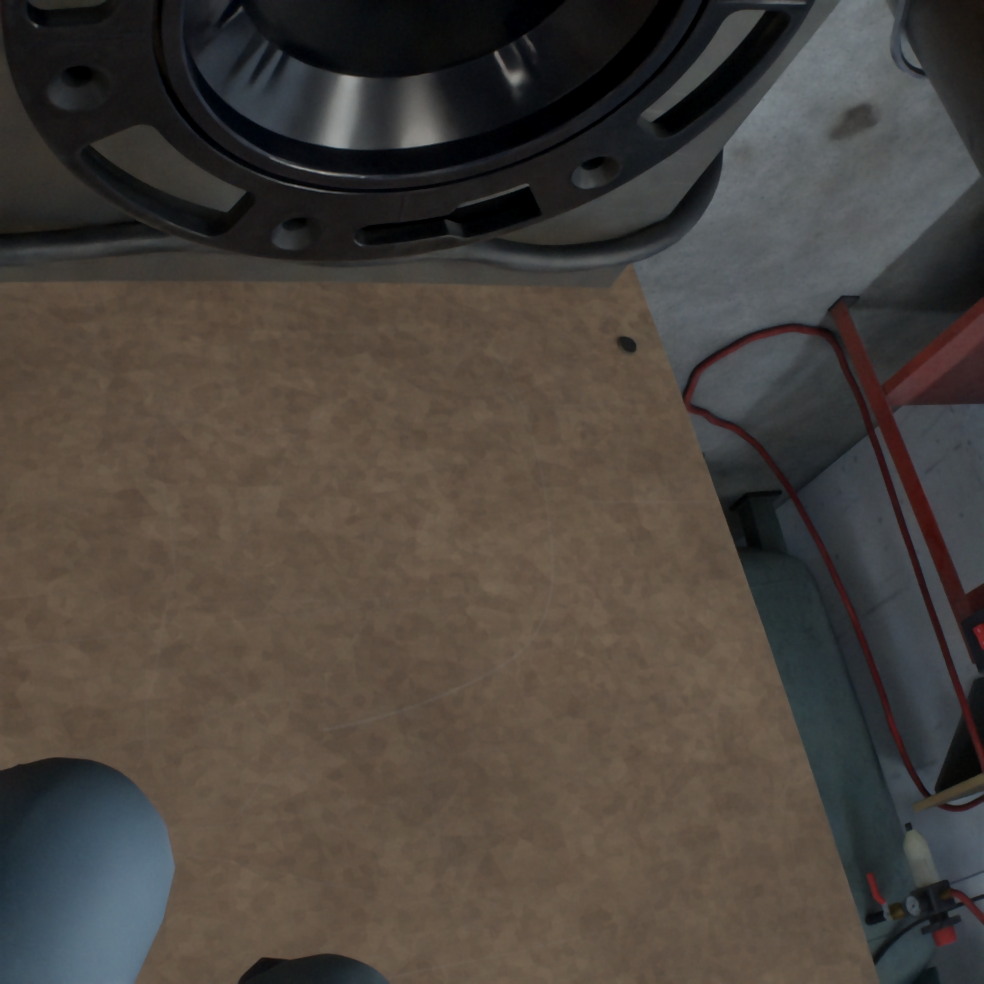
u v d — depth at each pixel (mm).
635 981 408
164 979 348
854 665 3262
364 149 298
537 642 454
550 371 515
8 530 392
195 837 372
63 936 117
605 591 476
